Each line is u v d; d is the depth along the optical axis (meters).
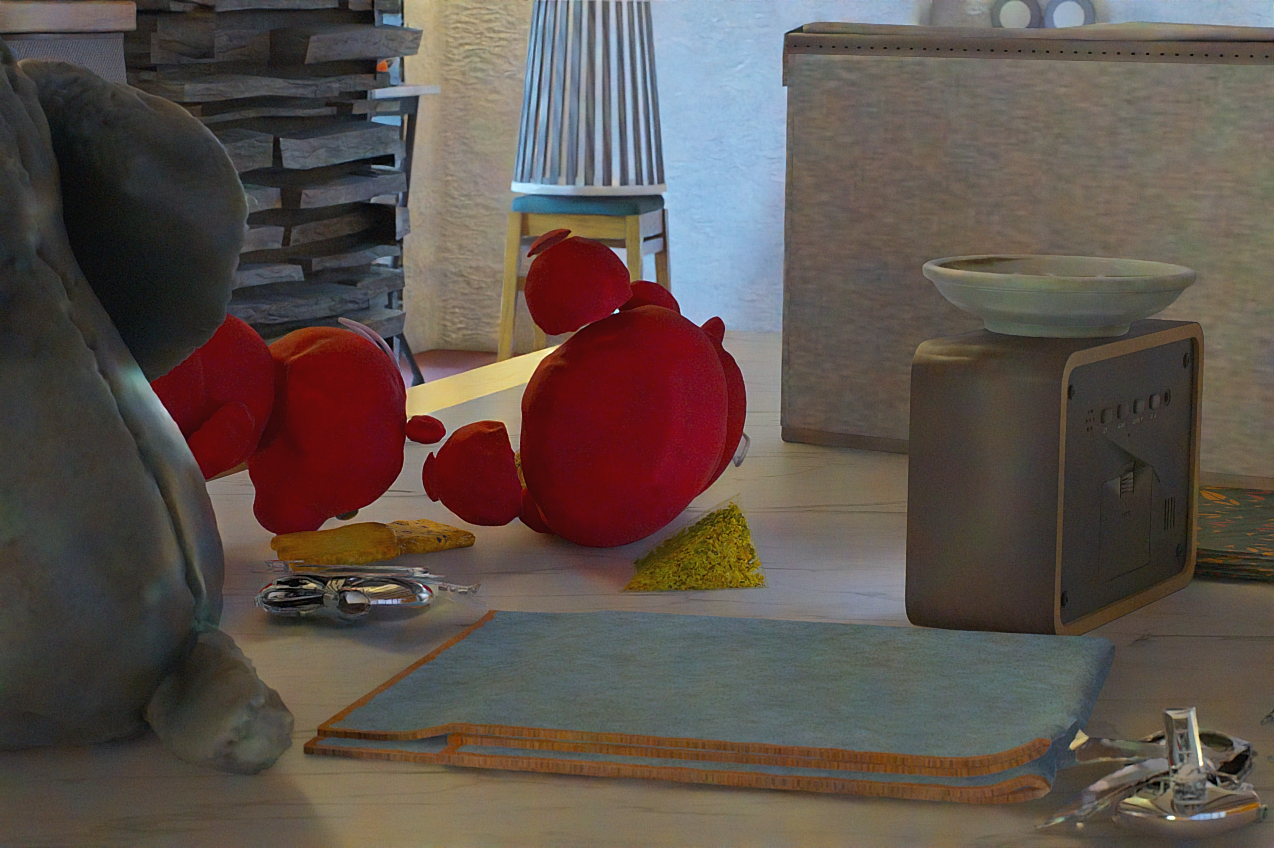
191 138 0.947
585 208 7.898
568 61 8.429
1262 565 1.198
